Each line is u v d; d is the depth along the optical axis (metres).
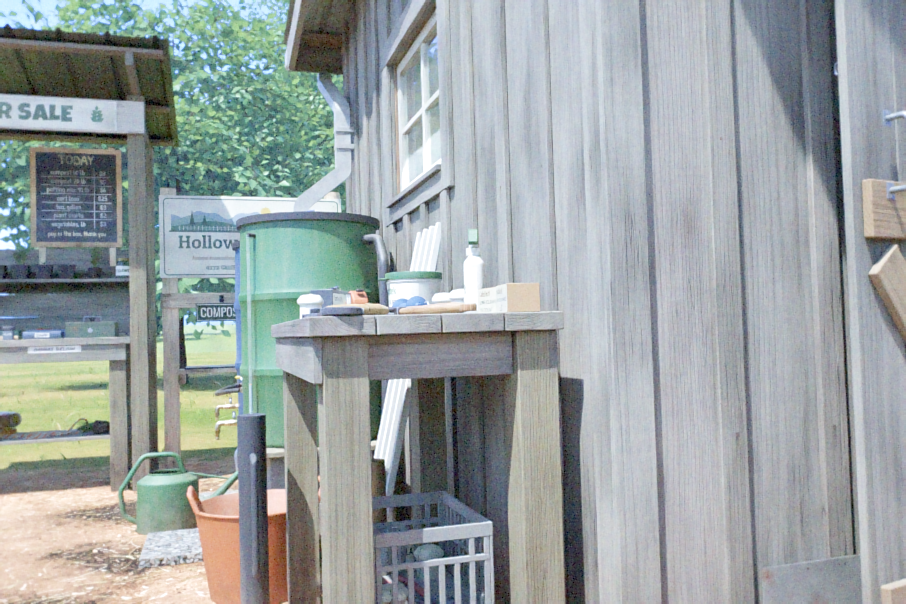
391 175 3.350
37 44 3.972
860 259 1.479
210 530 2.379
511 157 2.025
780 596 1.580
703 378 1.570
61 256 4.847
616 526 1.486
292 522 2.260
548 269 1.771
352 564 1.472
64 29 11.849
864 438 1.462
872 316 1.490
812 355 1.651
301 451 2.276
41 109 4.206
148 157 4.954
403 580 1.851
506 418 1.658
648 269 1.521
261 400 2.991
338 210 5.022
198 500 2.549
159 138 5.150
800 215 1.657
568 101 1.695
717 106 1.585
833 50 1.700
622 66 1.522
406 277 2.295
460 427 2.489
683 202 1.573
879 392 1.490
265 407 2.980
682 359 1.558
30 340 4.169
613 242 1.500
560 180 1.741
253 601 2.111
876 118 1.523
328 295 2.195
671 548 1.533
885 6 1.554
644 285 1.517
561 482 1.607
